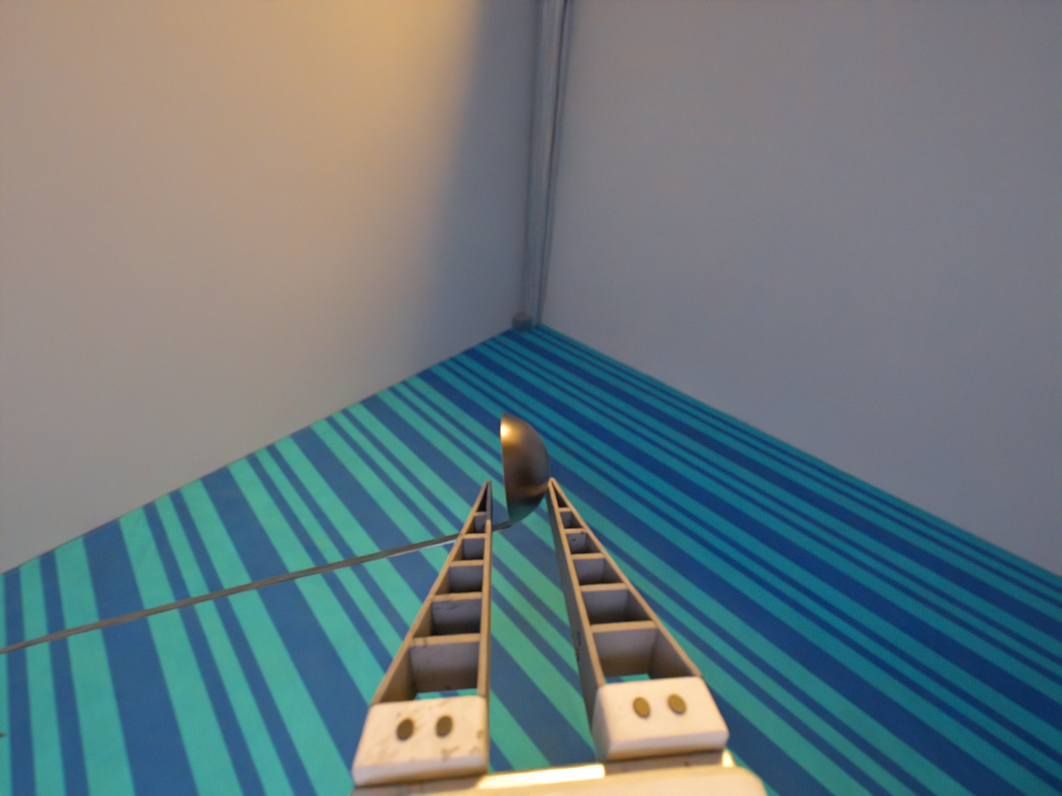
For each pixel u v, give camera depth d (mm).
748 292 580
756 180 507
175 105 340
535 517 508
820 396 581
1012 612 448
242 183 402
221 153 378
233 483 520
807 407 602
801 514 539
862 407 549
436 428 629
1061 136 340
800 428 625
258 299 468
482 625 111
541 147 663
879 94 400
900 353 490
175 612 393
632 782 75
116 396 410
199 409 479
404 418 643
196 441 496
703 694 92
